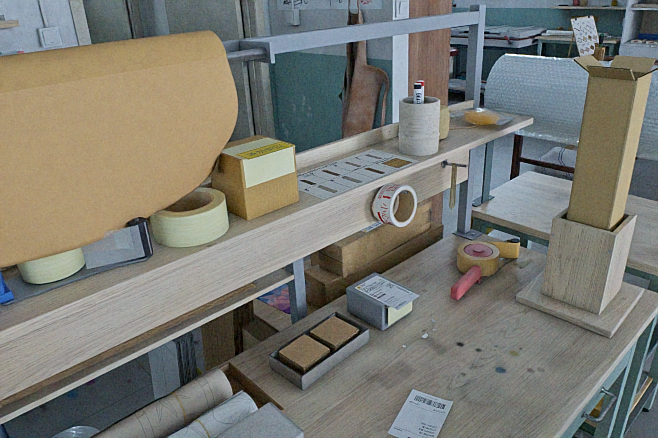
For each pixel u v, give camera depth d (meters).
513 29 5.764
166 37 0.676
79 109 0.591
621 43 5.099
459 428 0.882
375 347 1.093
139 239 0.687
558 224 1.120
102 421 1.921
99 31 4.704
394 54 2.532
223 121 0.725
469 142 1.120
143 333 0.975
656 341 1.495
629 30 5.134
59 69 0.578
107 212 0.655
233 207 0.822
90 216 0.640
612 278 1.115
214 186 0.848
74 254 0.666
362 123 2.726
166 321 0.907
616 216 1.078
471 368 1.018
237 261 0.979
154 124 0.654
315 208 0.850
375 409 0.933
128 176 0.655
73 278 0.659
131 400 2.017
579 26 4.030
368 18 2.563
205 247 0.728
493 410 0.915
